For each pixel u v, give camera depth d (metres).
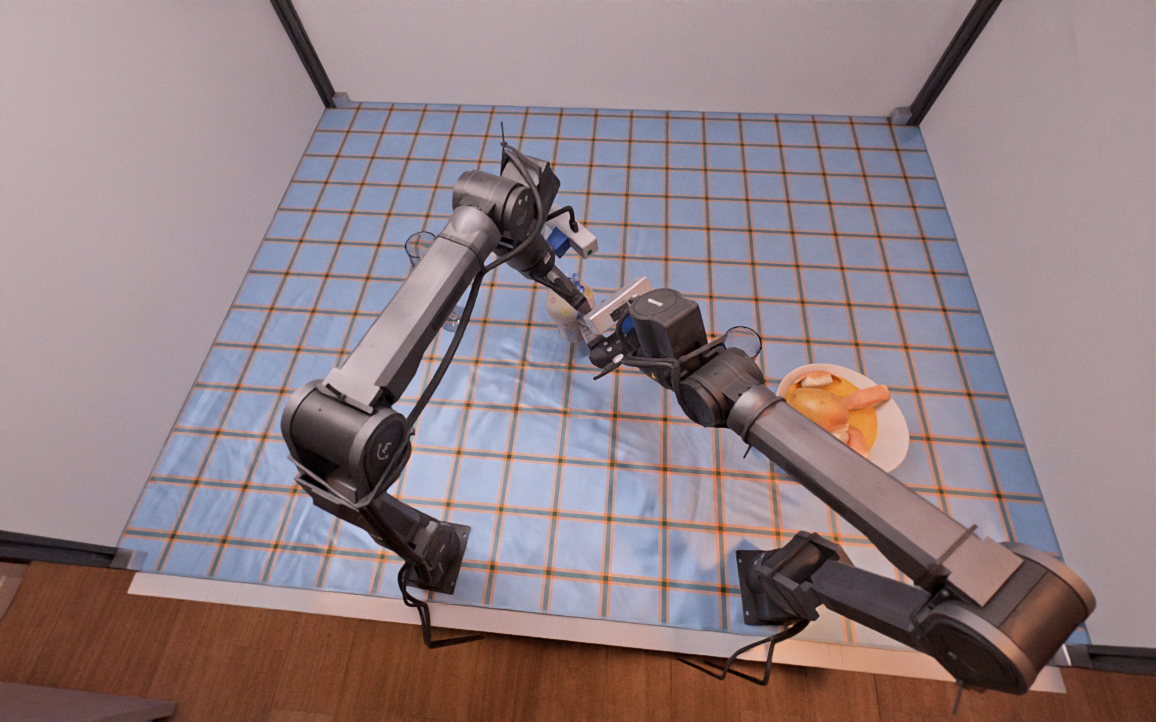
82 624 1.495
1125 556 0.647
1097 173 0.719
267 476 0.831
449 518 0.790
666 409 0.861
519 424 0.858
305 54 1.142
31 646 1.473
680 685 1.373
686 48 1.081
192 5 0.862
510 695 1.376
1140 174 0.659
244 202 1.012
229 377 0.919
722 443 0.830
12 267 0.629
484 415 0.867
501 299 0.978
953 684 1.352
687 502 0.788
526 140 1.184
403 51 1.145
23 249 0.639
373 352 0.432
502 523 0.783
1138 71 0.671
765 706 1.344
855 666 0.683
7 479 0.638
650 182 1.107
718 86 1.150
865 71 1.090
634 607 0.723
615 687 1.376
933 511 0.380
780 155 1.132
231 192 0.976
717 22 1.029
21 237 0.636
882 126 1.163
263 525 0.795
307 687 1.401
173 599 1.518
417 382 0.901
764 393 0.474
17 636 1.486
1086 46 0.749
